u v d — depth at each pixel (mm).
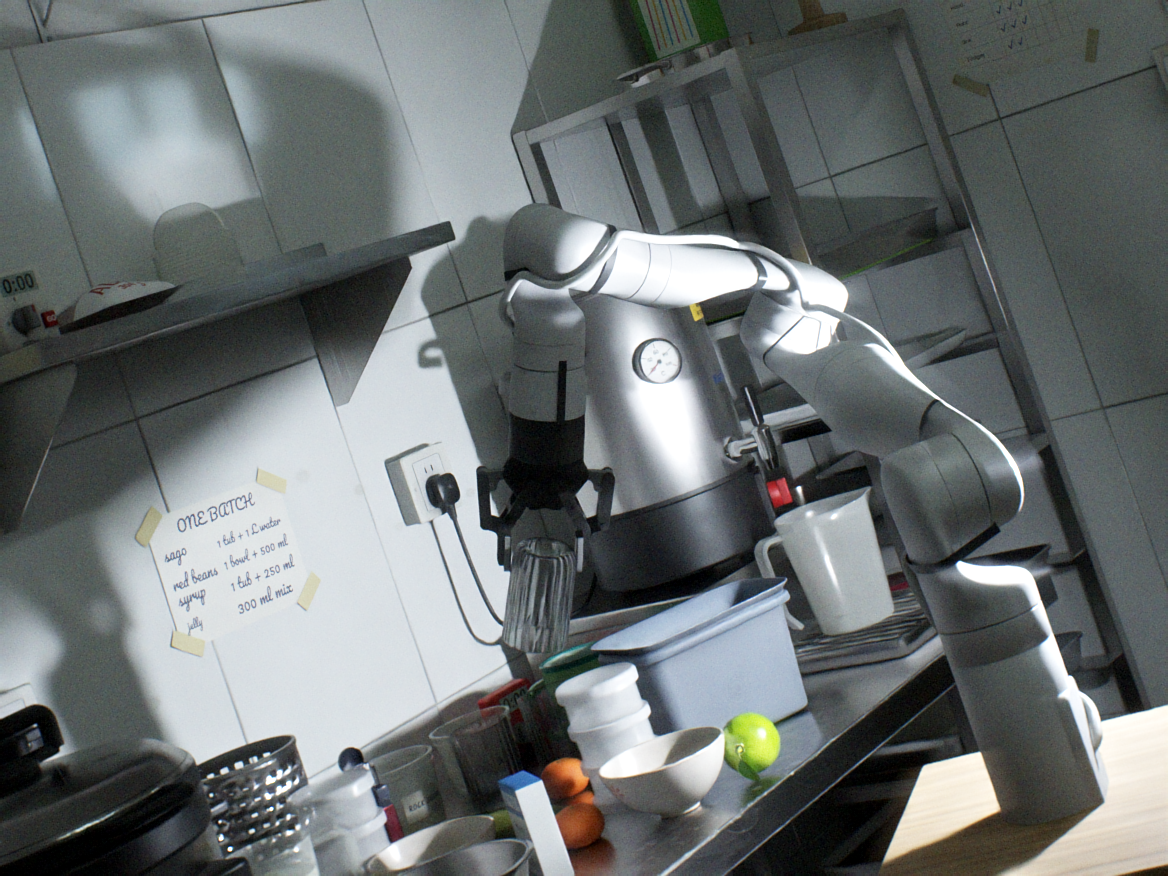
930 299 3275
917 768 2891
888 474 1835
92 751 1831
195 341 2490
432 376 2780
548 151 3102
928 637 2453
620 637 2357
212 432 2470
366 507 2622
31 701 2150
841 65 3294
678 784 2049
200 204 2388
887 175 3281
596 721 2457
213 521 2431
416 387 2751
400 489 2658
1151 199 3042
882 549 3403
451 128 2951
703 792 2076
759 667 2308
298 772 2200
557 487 2102
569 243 2022
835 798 2938
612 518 2619
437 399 2775
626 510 2609
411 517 2655
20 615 2205
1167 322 3060
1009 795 1817
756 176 3418
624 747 2443
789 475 3331
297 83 2744
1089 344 3136
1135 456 3125
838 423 2006
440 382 2789
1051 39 3086
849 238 3258
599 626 2622
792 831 3079
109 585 2300
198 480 2434
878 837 3092
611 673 2472
